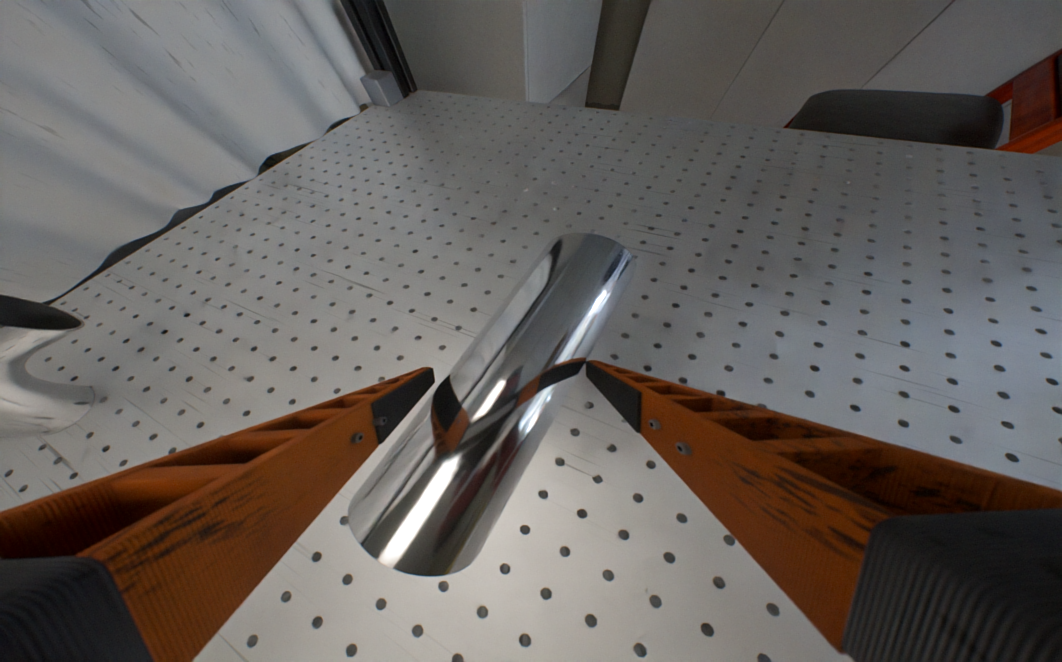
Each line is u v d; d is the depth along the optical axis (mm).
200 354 207
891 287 186
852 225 215
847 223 217
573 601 124
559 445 156
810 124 666
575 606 123
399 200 279
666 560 129
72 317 168
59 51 200
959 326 170
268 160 693
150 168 262
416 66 811
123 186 264
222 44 258
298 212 284
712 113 1058
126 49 226
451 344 193
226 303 230
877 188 232
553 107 347
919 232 207
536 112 344
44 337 149
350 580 137
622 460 149
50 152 224
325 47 331
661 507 138
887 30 727
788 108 949
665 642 115
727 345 176
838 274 195
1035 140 499
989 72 728
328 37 326
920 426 146
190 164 288
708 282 201
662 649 114
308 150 345
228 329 216
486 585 129
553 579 128
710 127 297
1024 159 234
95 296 248
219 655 125
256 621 129
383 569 135
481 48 700
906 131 604
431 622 124
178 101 259
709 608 119
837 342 171
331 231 264
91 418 188
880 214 218
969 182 227
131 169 256
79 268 256
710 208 237
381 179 300
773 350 172
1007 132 813
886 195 227
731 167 261
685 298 196
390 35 338
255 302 228
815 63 829
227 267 252
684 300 195
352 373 189
